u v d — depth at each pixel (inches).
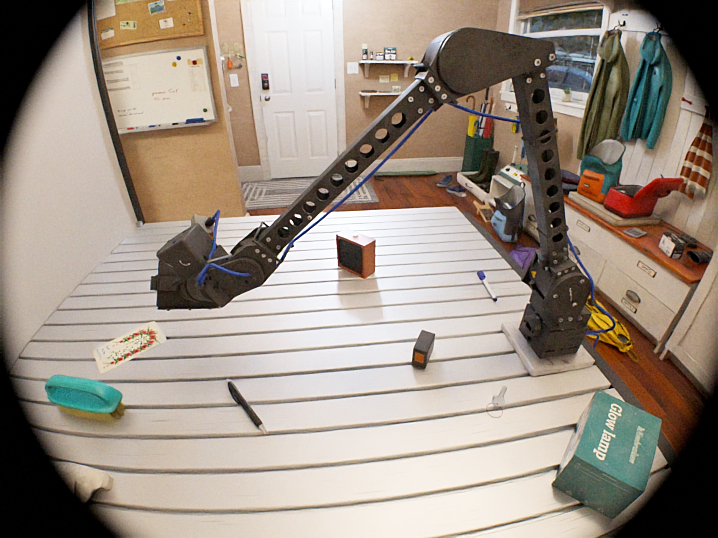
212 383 22.22
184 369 23.21
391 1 123.17
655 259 56.07
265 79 131.05
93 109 34.99
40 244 27.09
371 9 123.85
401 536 14.33
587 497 14.51
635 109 69.53
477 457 17.70
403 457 18.31
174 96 77.24
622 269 65.18
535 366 22.45
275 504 15.59
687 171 60.35
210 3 69.68
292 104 138.46
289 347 25.28
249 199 130.48
